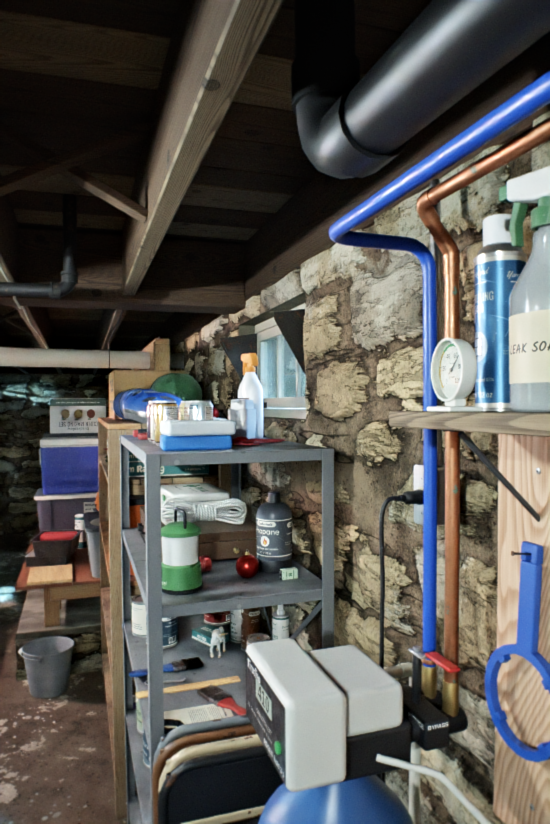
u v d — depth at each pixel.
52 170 1.276
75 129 1.384
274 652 0.894
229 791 1.223
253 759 1.247
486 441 0.967
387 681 0.826
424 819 1.147
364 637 1.388
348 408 1.480
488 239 0.747
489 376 0.736
